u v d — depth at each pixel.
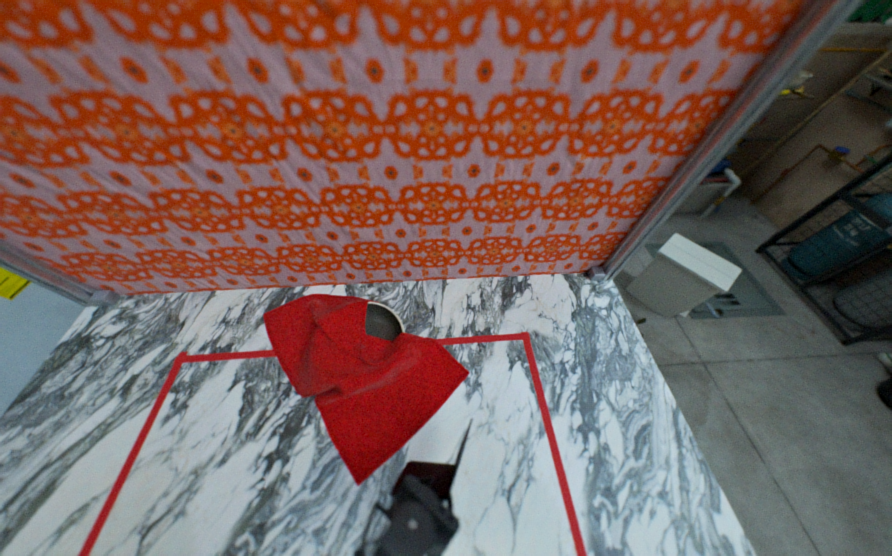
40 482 0.592
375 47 0.417
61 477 0.598
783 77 0.465
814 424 1.497
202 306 0.848
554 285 0.930
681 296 1.691
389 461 0.631
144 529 0.554
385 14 0.388
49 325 1.112
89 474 0.602
